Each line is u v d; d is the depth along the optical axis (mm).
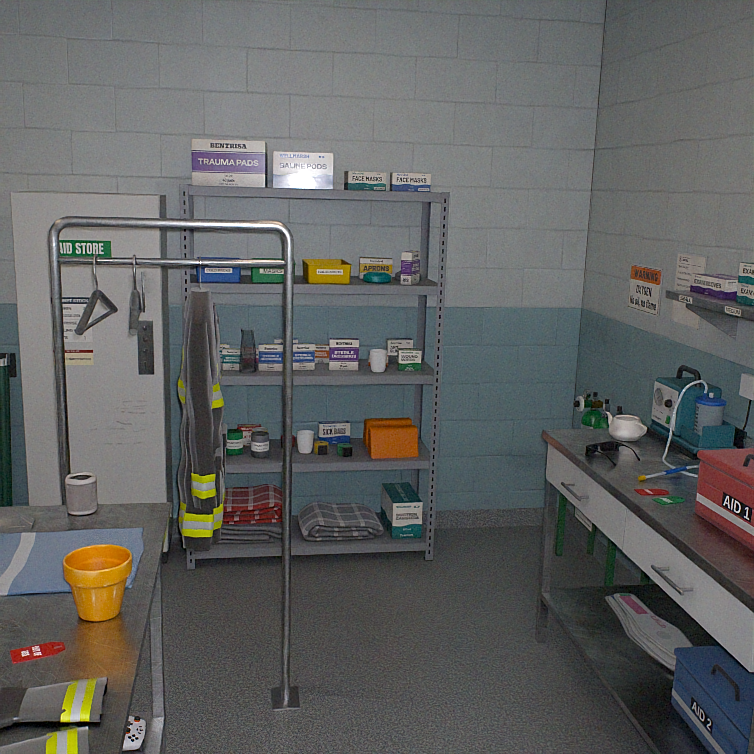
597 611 3351
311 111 4152
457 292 4455
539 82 4287
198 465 2602
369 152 4235
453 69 4210
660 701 2764
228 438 4165
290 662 3347
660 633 3123
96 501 2454
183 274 3814
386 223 4323
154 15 3956
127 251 3795
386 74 4167
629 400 4024
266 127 4136
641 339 3902
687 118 3493
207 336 2596
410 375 4078
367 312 4406
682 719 2672
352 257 4334
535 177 4387
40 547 2205
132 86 4008
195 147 3773
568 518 4761
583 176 4424
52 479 3962
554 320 4568
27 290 3767
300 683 3207
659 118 3725
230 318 4307
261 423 4449
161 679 2622
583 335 4557
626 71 4038
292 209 4238
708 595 2211
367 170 4252
